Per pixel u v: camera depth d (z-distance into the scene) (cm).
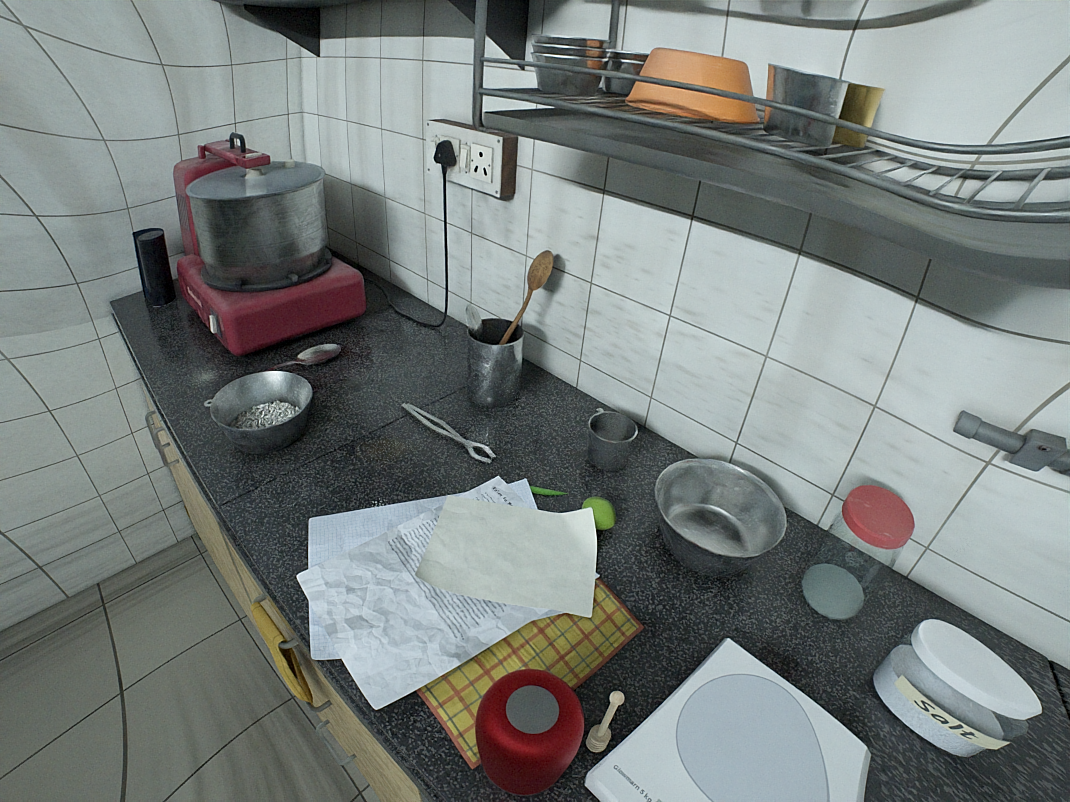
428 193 110.9
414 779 47.9
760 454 77.9
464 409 92.3
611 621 60.9
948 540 61.1
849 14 50.2
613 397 94.4
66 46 99.5
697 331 78.2
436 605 61.0
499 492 76.4
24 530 126.9
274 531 67.9
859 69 51.2
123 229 114.5
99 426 127.8
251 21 114.9
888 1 48.4
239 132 126.4
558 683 43.2
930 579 64.2
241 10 112.6
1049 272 30.3
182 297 120.8
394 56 103.3
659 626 60.7
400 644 56.5
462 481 78.0
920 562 64.6
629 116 47.1
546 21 76.7
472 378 91.9
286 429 78.2
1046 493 53.5
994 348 51.5
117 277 117.9
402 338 111.1
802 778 43.5
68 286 111.0
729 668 52.7
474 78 57.9
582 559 67.7
